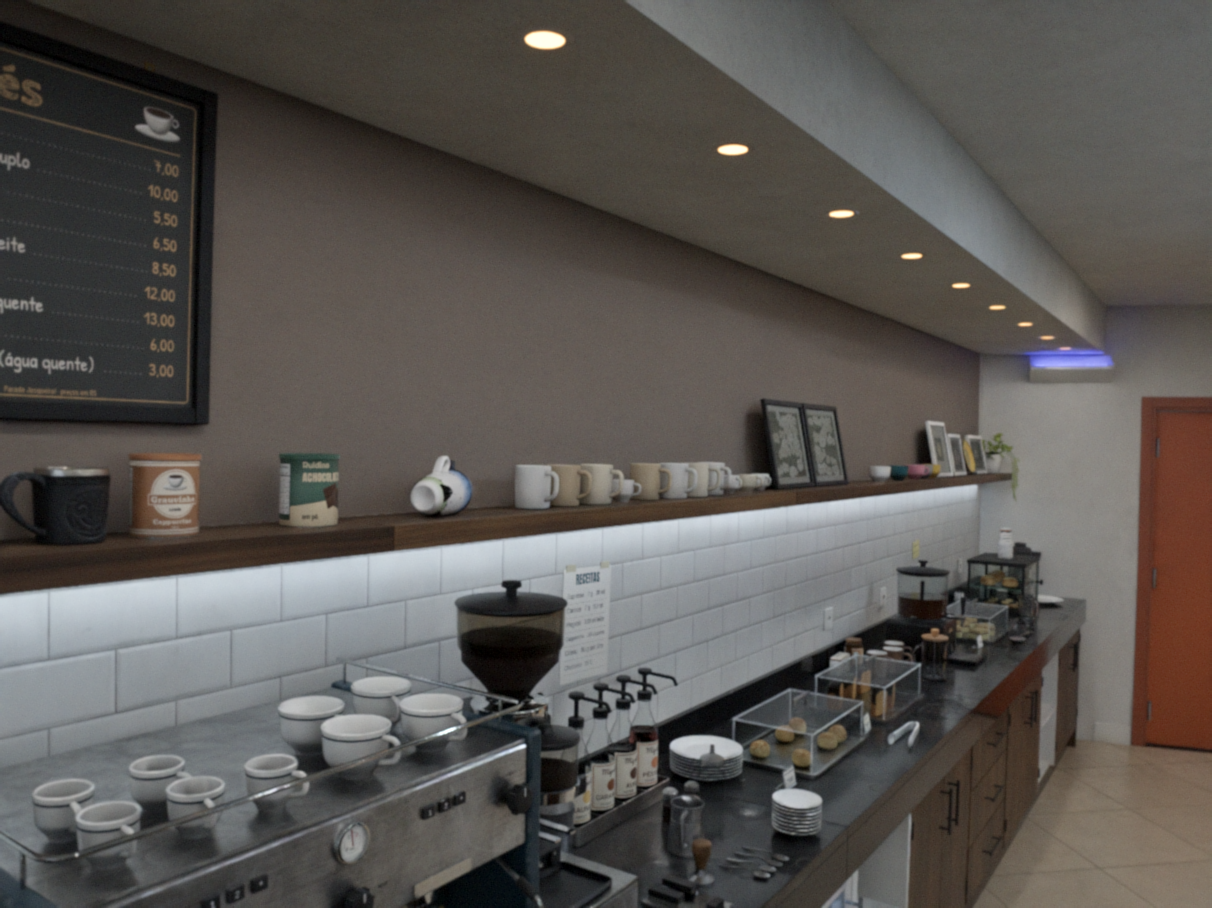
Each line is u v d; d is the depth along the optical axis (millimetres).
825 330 3737
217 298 1535
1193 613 5603
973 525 5863
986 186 3028
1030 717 4260
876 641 4267
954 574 5498
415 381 1908
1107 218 3562
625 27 1349
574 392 2357
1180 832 4359
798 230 2622
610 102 1655
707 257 2917
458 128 1810
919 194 2407
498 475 2125
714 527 2989
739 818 2248
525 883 1366
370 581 1819
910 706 3216
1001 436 5963
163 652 1467
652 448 2670
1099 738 5739
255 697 1608
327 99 1660
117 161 1381
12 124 1257
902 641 3959
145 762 1113
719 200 2316
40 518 1213
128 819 937
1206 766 5288
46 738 1319
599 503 2222
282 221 1635
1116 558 5722
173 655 1481
